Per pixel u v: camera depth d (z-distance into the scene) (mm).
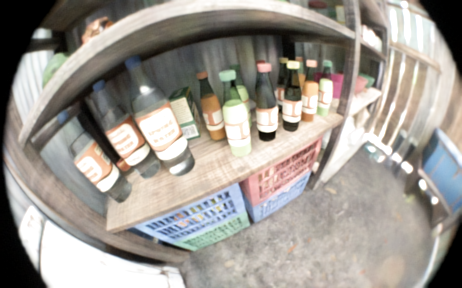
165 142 268
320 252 536
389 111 745
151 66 393
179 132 295
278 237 678
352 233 543
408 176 565
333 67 849
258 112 346
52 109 72
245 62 576
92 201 520
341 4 329
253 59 567
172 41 242
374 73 736
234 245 683
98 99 335
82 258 95
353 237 521
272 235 695
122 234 279
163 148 273
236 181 334
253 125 484
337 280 359
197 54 461
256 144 404
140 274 270
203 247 686
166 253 456
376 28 372
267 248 639
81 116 279
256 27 282
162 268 418
